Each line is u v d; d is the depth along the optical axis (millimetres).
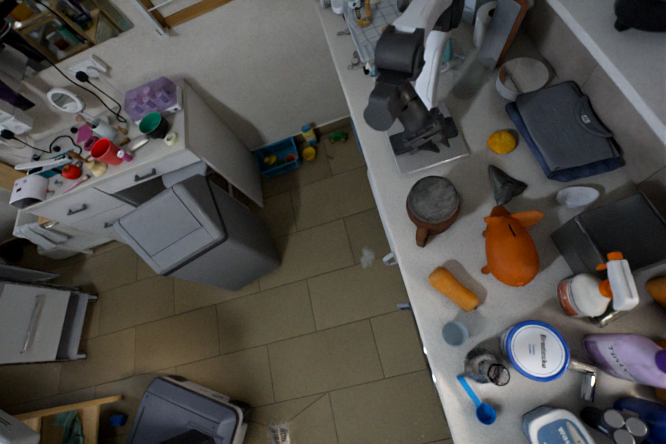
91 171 1482
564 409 601
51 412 1497
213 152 1635
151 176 1525
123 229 1261
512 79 939
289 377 1687
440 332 784
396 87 545
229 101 1765
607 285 562
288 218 2037
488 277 801
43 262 2451
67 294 1972
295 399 1640
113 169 1447
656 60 446
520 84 927
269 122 1989
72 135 1625
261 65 1602
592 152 787
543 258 784
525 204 842
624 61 458
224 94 1714
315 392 1628
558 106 856
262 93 1768
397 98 560
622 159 804
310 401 1618
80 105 1434
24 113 1390
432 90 783
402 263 869
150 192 1882
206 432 1430
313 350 1707
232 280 1770
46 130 1650
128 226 1260
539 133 843
